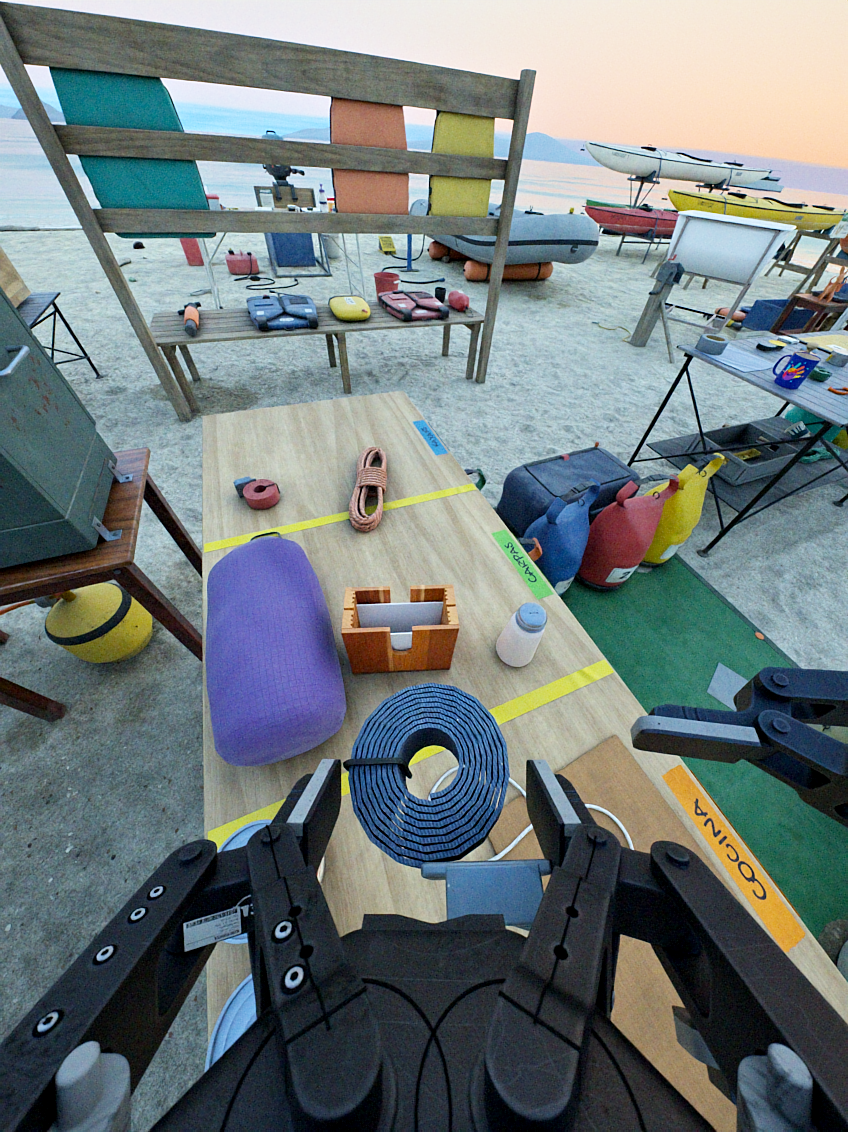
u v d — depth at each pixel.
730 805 1.035
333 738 0.441
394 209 1.904
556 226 3.871
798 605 1.545
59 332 2.982
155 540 1.558
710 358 1.436
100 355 2.734
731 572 1.648
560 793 0.116
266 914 0.070
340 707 0.392
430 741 0.158
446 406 2.524
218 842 0.369
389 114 1.646
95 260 4.578
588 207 6.009
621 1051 0.054
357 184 1.779
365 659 0.460
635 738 0.141
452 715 0.147
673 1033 0.301
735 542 1.785
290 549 0.478
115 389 2.402
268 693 0.347
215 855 0.090
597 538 1.367
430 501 0.745
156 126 1.425
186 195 1.590
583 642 0.550
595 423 2.500
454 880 0.108
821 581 1.647
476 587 0.607
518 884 0.106
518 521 1.618
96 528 0.746
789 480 1.718
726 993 0.066
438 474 0.807
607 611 1.458
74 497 0.705
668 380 3.100
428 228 2.006
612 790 0.419
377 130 1.669
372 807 0.127
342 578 0.601
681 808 0.414
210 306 3.628
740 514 1.507
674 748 0.137
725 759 0.135
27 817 0.917
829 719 0.137
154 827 0.923
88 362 2.410
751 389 3.096
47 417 0.687
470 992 0.062
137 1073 0.065
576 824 0.103
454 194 1.953
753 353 1.515
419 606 0.470
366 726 0.147
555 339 3.606
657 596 1.526
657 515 1.296
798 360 1.227
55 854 0.875
